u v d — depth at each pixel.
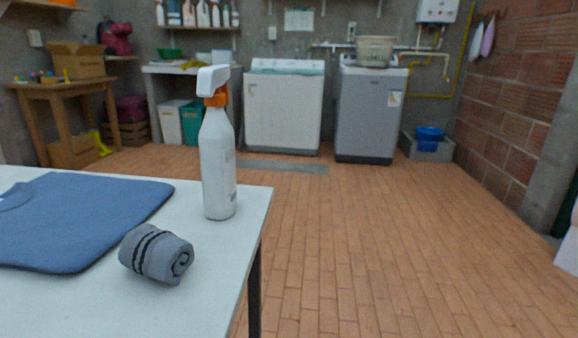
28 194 0.570
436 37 2.820
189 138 3.137
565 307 1.292
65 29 2.637
